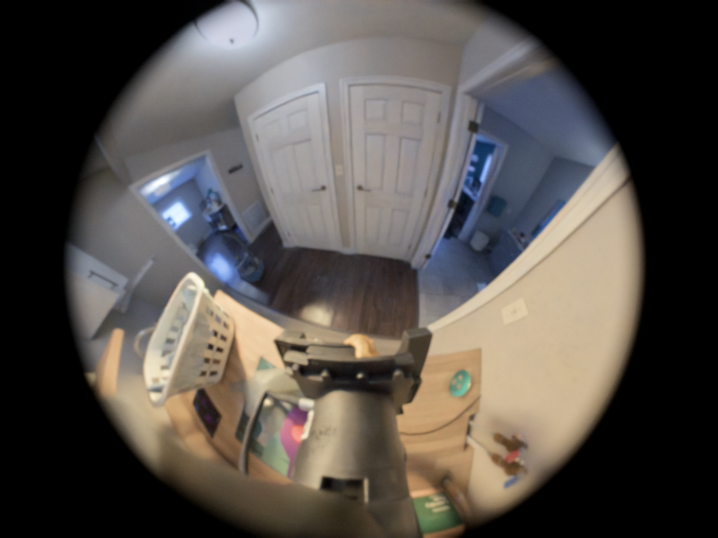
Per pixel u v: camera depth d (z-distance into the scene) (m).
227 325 0.369
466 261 1.815
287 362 0.060
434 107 0.372
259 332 0.402
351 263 1.872
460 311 0.544
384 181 1.072
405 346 0.077
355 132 0.720
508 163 0.635
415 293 1.548
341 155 0.921
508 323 0.207
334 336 1.280
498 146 0.576
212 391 0.165
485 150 1.431
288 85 0.309
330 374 0.055
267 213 2.620
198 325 0.187
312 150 0.895
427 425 0.162
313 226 1.707
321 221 1.614
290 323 1.355
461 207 3.201
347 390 0.052
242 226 1.947
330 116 0.601
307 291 1.622
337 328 1.336
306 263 1.900
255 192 2.033
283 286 1.667
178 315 0.402
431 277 1.673
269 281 1.717
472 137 0.386
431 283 1.616
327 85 0.354
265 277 1.761
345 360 0.057
